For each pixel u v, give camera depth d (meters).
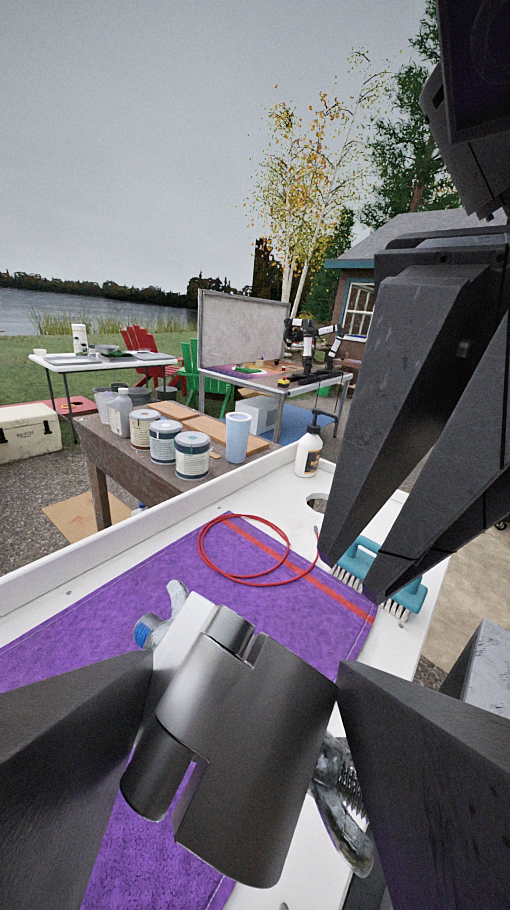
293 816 0.061
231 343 3.018
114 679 0.054
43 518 1.886
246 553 0.567
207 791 0.055
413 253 0.104
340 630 0.446
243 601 0.474
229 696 0.061
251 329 3.192
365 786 0.062
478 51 0.073
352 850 0.066
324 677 0.069
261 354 3.477
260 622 0.445
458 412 0.079
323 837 0.271
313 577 0.531
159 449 0.982
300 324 2.631
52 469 2.403
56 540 1.733
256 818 0.055
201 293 2.495
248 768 0.057
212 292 2.591
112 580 0.485
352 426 0.099
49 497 2.080
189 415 1.432
